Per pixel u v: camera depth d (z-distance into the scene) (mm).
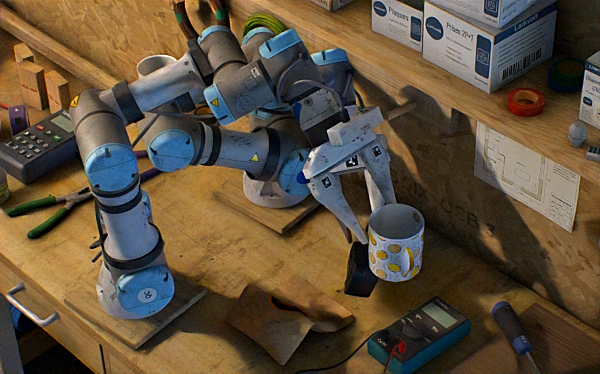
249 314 2221
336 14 2117
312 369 2164
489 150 2230
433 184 2386
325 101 1925
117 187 1939
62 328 2422
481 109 1904
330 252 2392
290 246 2407
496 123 1884
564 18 1975
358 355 2190
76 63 3025
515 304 2275
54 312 2409
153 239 2055
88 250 2413
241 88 1920
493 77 1918
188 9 2721
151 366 2183
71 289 2333
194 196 2527
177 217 2479
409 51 2027
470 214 2346
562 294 2261
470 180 2304
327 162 1918
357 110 2233
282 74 1911
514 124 1873
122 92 2000
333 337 2224
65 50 3068
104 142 1917
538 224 2225
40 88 2917
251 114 2387
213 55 1989
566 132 1856
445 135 2299
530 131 1860
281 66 1918
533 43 1951
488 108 1905
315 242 2414
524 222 2249
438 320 2198
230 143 2240
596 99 1837
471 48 1918
